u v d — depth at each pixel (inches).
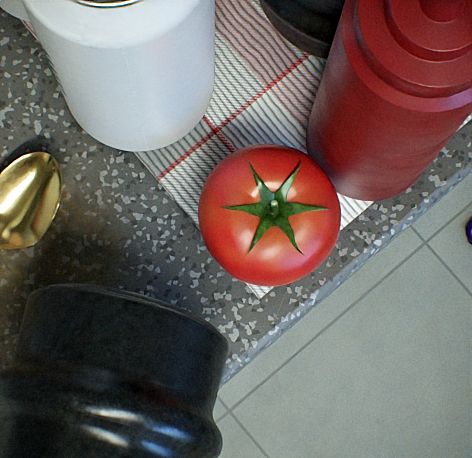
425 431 55.95
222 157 21.17
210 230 19.42
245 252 19.24
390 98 15.14
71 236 21.03
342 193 20.83
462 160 21.36
